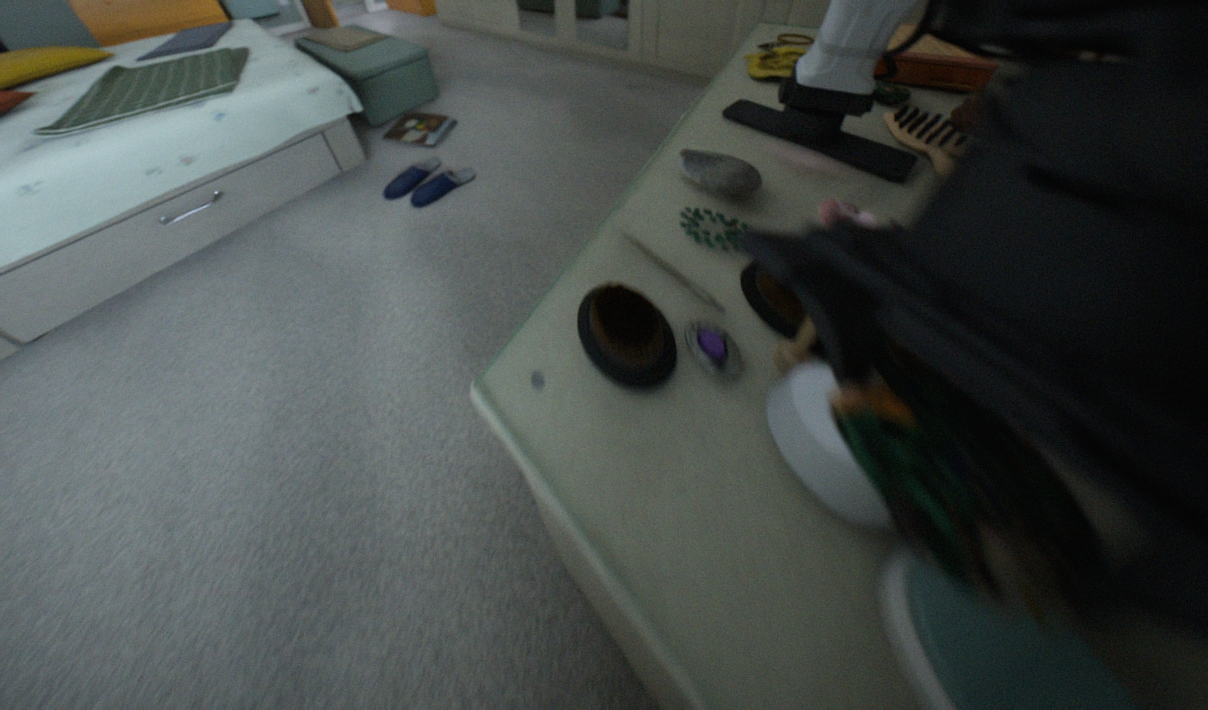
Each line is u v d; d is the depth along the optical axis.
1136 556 0.064
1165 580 0.062
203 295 0.949
